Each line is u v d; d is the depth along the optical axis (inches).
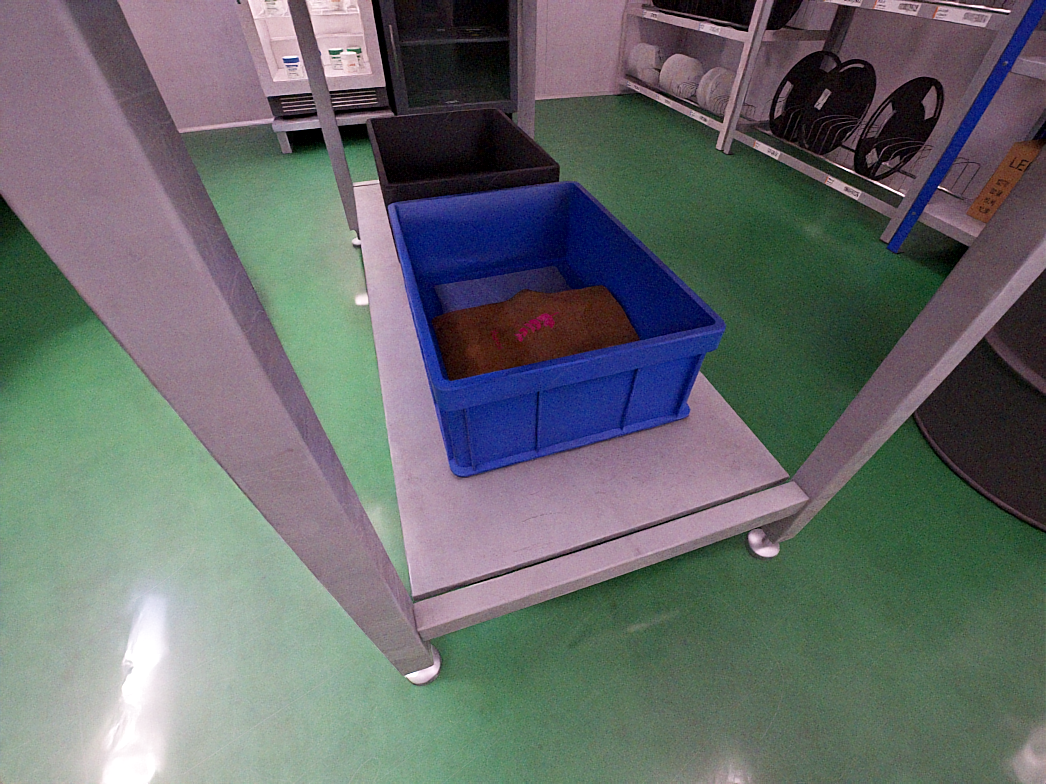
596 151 78.01
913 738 20.67
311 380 37.62
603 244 30.05
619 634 24.09
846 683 22.36
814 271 50.53
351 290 47.09
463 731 21.03
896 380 16.59
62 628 23.79
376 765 20.07
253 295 7.40
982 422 29.26
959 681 22.30
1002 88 52.63
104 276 5.35
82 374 38.01
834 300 46.50
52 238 4.90
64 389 36.72
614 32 98.69
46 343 40.96
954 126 45.78
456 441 20.75
